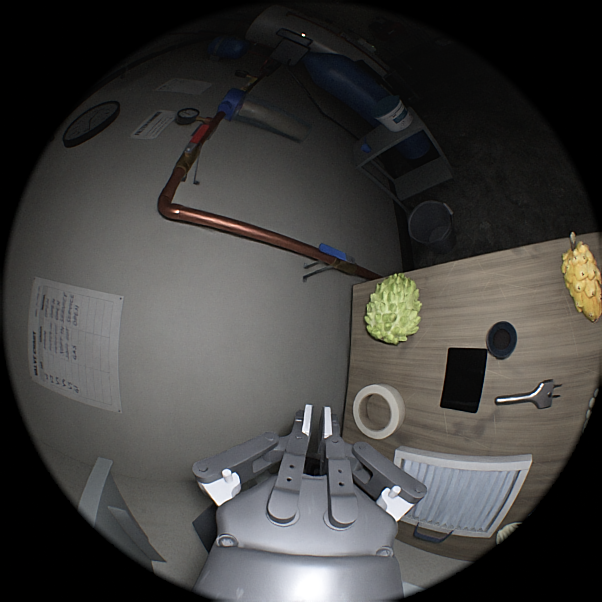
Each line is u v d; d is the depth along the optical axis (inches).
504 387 5.75
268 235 15.37
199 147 11.94
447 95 24.66
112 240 11.60
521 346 5.35
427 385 10.27
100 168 8.84
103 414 8.99
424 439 9.13
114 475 6.72
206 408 16.02
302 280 24.43
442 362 9.75
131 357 12.40
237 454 3.13
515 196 18.91
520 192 17.27
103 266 11.06
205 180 17.84
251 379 19.30
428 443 8.77
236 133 20.27
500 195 22.68
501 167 19.94
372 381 14.22
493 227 26.01
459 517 3.46
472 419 6.88
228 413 17.24
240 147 20.64
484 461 4.64
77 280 8.92
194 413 15.19
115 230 11.74
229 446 16.47
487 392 6.63
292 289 23.46
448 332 9.79
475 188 28.59
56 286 6.80
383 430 11.20
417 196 44.88
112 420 9.52
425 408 9.90
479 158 25.02
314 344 24.47
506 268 6.60
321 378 24.56
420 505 6.45
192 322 16.54
